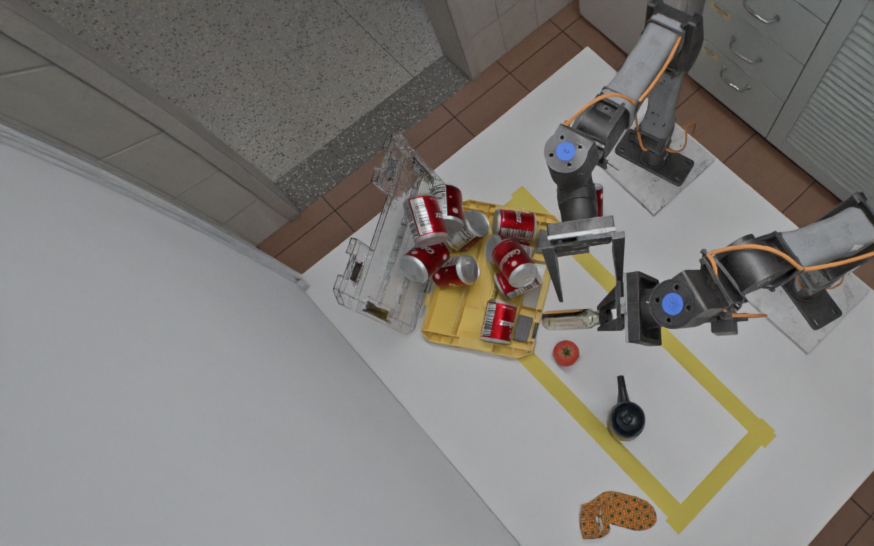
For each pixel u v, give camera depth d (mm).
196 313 643
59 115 1497
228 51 2428
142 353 496
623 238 739
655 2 805
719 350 1145
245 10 2485
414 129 2316
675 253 1208
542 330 1163
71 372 424
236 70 2404
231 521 410
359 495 619
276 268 1111
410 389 1132
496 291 1173
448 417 1115
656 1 806
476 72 2347
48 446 364
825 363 1134
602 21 2319
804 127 1961
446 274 1119
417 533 674
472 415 1115
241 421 530
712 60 2073
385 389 1111
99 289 538
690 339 1153
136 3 2473
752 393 1119
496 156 1283
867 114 1711
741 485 1070
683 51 850
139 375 468
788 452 1086
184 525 376
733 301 612
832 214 760
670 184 1240
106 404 417
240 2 2495
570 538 1047
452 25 2075
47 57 1411
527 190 1257
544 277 1173
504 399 1123
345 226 2195
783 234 643
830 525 1857
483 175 1270
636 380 1130
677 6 1906
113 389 434
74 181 724
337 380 888
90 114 1519
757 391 1120
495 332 1091
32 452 356
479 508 1005
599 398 1120
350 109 2347
